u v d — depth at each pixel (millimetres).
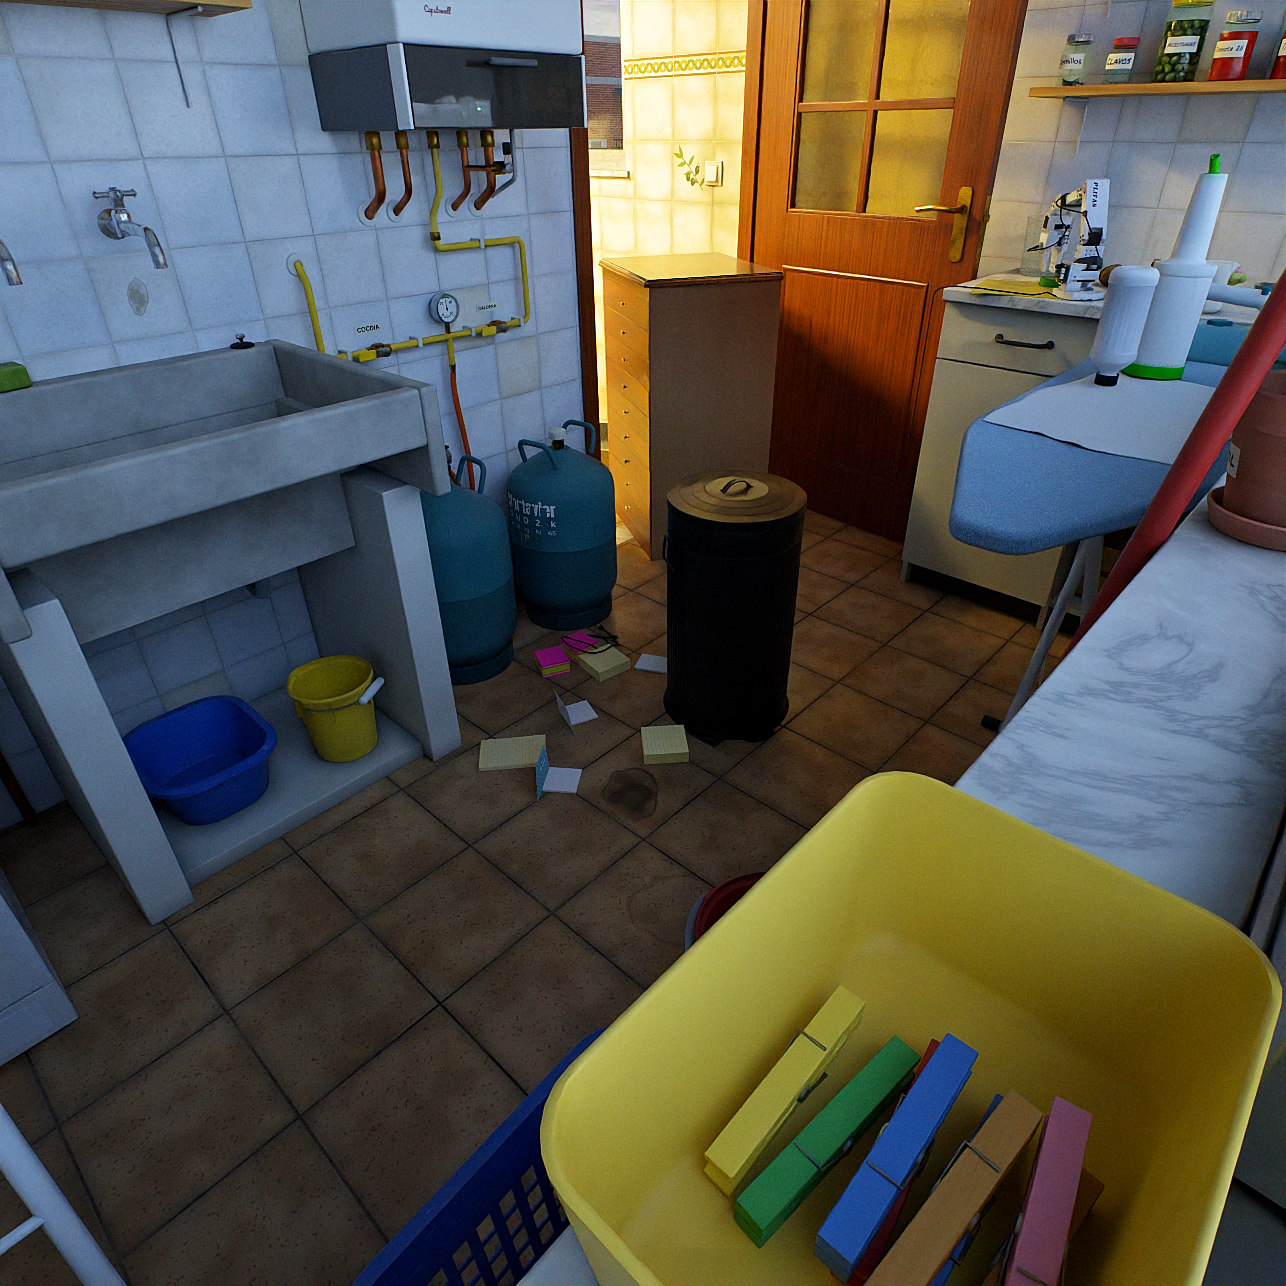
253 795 1689
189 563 1455
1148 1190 203
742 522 1639
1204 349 1510
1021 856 255
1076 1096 252
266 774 1712
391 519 1553
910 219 2381
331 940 1460
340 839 1668
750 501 1700
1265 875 338
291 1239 1062
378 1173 1129
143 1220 1081
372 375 1482
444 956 1428
